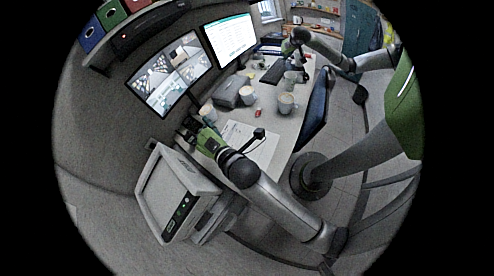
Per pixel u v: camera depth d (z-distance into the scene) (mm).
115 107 278
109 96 228
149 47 298
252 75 743
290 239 647
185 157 593
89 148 156
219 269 291
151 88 338
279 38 857
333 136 1010
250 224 855
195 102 629
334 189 744
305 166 871
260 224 830
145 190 376
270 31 1080
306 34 207
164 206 314
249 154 476
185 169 389
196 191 283
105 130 249
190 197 292
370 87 689
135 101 372
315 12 774
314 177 730
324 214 658
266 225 809
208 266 289
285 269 354
